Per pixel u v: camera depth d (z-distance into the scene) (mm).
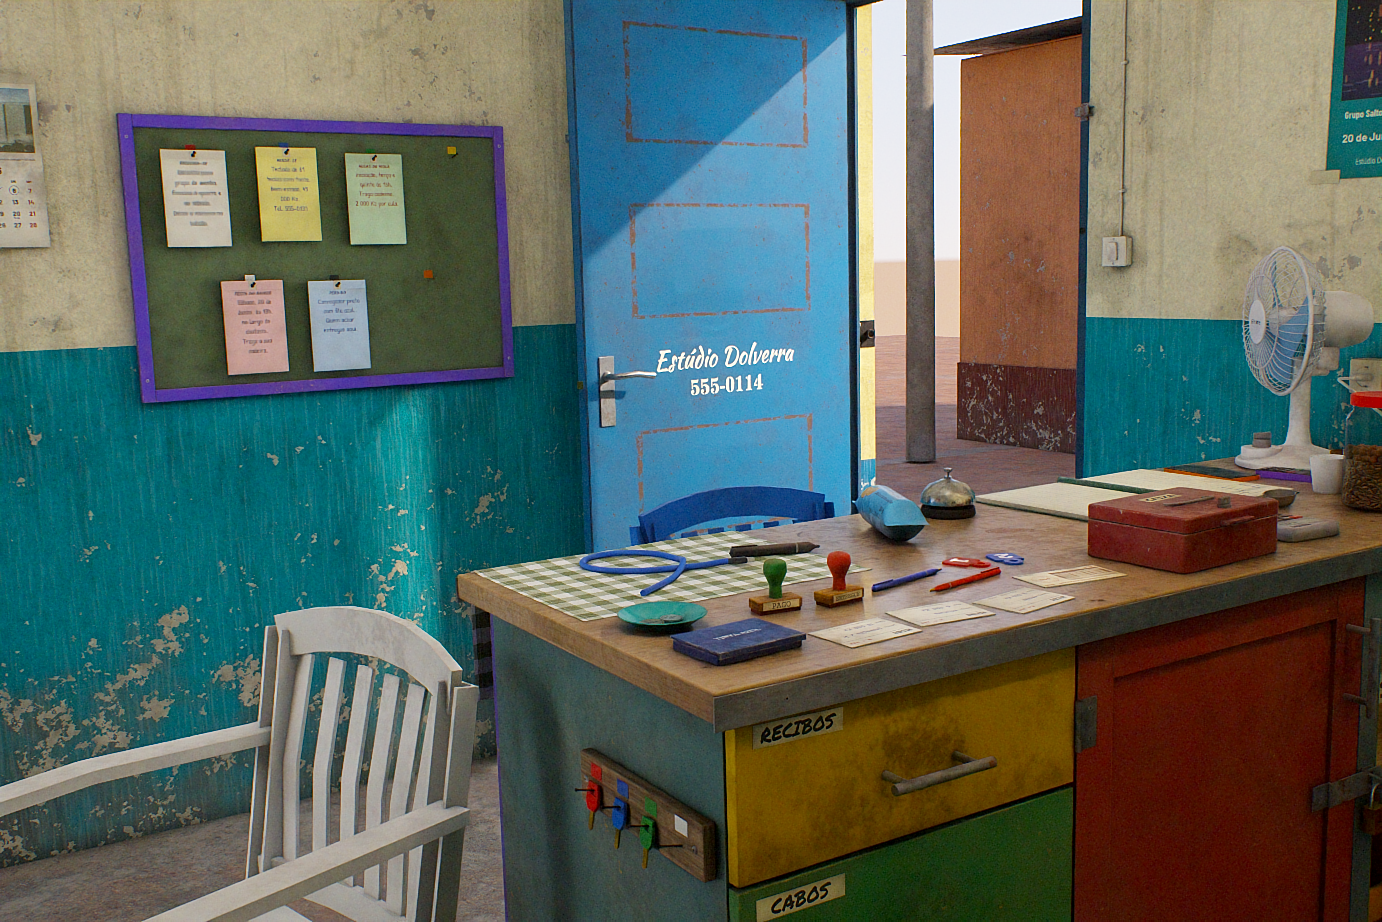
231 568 3201
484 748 3611
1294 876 1811
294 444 3248
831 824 1351
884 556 1794
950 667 1391
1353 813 1860
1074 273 8876
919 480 8108
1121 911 1624
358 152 3240
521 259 3510
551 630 1525
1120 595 1553
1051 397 9141
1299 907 1826
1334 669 1794
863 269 3989
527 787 1706
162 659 3140
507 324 3487
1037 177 9063
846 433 3927
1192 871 1690
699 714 1264
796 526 2017
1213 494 1794
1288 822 1790
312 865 1444
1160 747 1629
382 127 3256
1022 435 9405
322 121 3178
